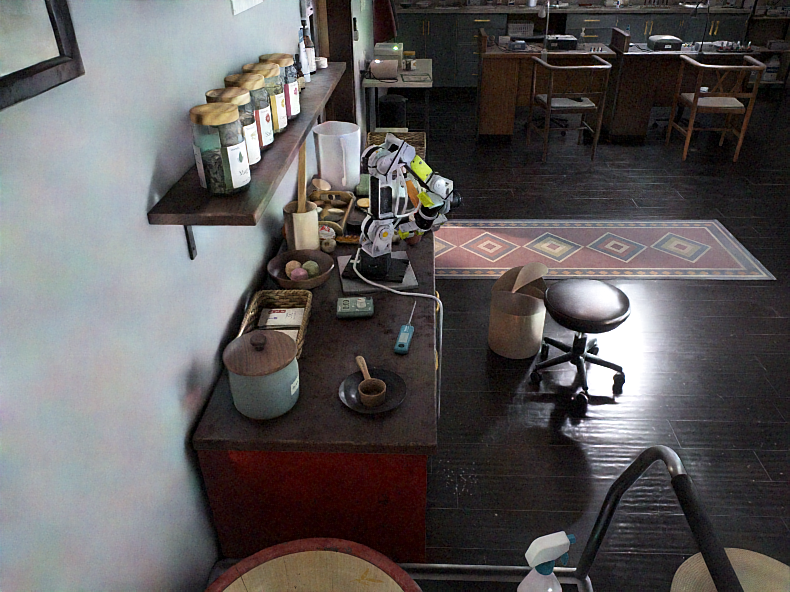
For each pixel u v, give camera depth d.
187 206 1.091
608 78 5.272
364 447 1.239
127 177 0.998
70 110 0.836
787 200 4.373
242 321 1.638
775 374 2.703
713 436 2.381
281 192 2.058
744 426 2.427
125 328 0.998
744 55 5.110
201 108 1.091
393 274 1.777
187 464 1.269
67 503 0.842
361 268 1.784
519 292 2.898
